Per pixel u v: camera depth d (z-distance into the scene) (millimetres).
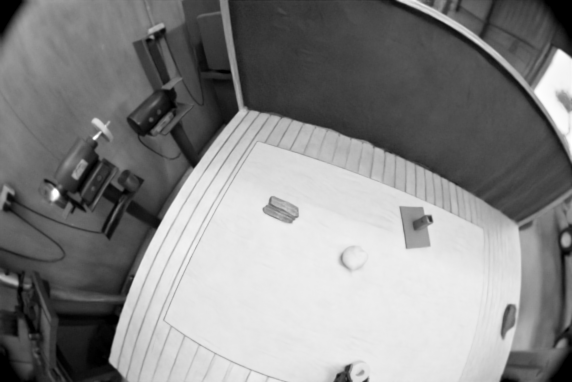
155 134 796
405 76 432
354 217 583
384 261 513
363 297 464
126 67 658
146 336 370
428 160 661
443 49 289
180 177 1603
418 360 338
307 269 507
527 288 846
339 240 548
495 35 855
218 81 1206
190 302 446
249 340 406
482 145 436
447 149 561
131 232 1156
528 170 327
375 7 289
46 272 377
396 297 457
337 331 420
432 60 337
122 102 756
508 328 271
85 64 398
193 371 338
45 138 337
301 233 558
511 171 401
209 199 605
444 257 505
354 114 642
